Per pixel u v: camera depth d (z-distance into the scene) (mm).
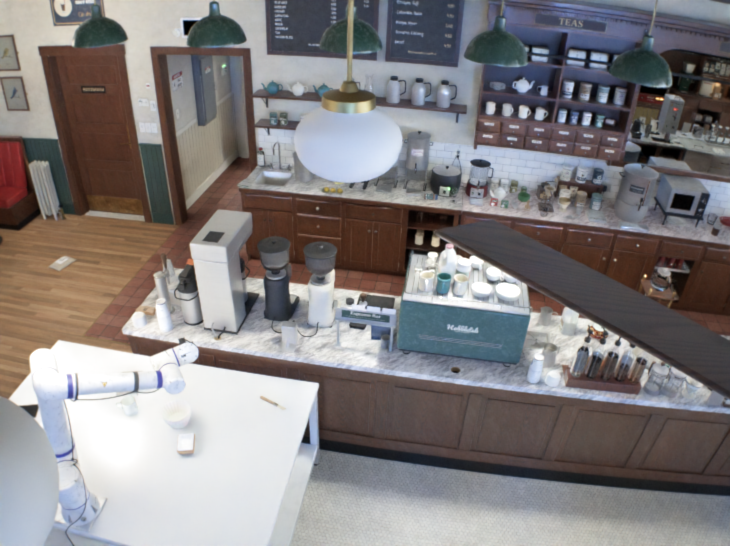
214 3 2840
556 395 3309
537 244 727
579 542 3394
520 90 4942
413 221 5612
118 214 6844
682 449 3441
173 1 5143
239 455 2987
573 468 3688
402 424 3699
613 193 5539
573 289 614
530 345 3686
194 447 3012
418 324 3322
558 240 5250
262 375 3512
